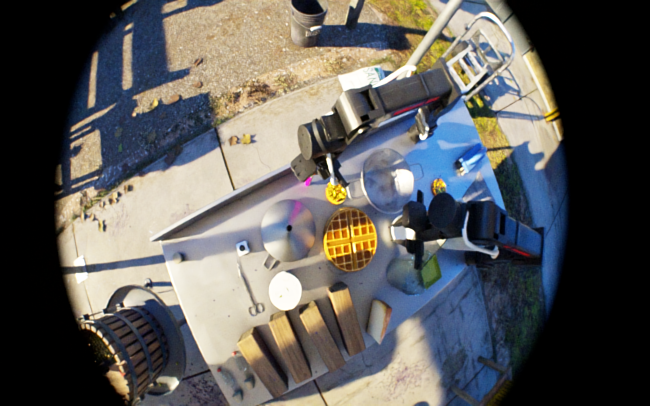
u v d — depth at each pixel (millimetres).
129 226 1384
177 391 1246
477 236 348
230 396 593
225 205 684
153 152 1501
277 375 567
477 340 1612
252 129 1624
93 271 1271
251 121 1632
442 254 761
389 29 1970
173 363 880
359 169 764
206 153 1553
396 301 713
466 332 1609
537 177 2052
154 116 1536
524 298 1750
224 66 1675
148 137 1491
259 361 567
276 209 667
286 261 665
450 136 846
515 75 2309
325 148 410
